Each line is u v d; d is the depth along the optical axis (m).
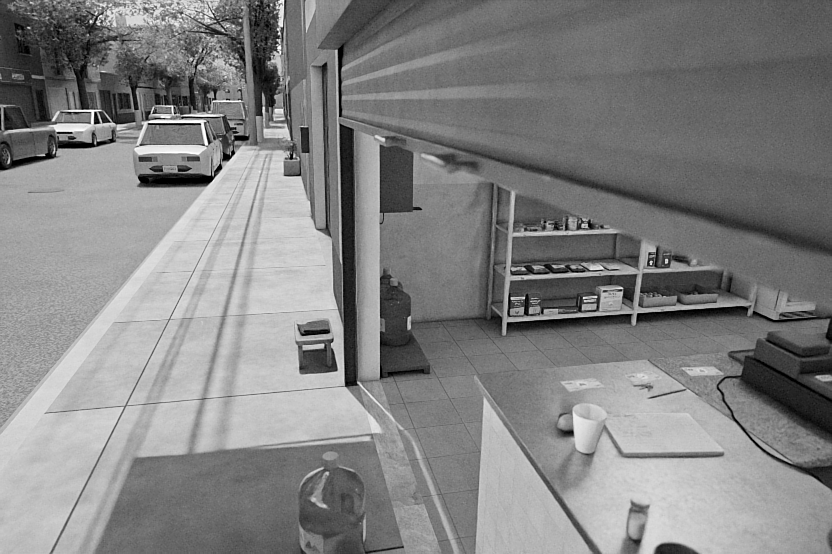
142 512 2.637
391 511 2.672
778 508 1.361
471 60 1.045
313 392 3.751
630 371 2.052
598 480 1.451
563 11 0.713
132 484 2.827
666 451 1.558
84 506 2.670
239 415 3.462
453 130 1.190
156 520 2.589
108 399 3.619
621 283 5.334
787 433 1.676
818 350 1.796
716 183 0.471
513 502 1.779
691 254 0.474
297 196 11.433
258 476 2.904
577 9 0.681
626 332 4.839
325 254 7.138
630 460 1.535
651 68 0.550
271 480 2.875
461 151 1.081
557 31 0.722
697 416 1.760
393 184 3.793
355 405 3.599
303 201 10.876
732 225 0.441
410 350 4.244
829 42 0.370
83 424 3.338
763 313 5.211
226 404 3.585
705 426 1.706
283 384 3.850
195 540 2.476
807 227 0.388
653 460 1.537
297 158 14.983
